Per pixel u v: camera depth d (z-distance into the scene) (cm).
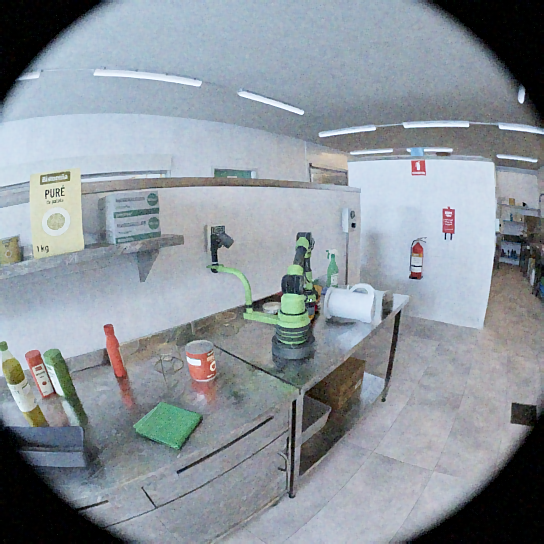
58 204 68.3
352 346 113.4
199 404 79.5
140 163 337.8
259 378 94.7
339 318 144.2
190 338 126.8
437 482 98.0
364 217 375.6
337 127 464.9
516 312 294.5
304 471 112.8
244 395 84.8
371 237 373.8
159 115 345.2
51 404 65.7
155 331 123.4
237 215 151.2
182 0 107.8
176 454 57.2
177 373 97.0
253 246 162.3
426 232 316.1
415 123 373.3
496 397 151.2
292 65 226.7
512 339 228.8
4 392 61.4
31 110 191.0
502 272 516.5
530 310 288.2
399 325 172.6
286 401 83.6
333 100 325.8
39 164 234.2
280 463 94.9
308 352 108.2
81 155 277.2
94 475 43.2
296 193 184.0
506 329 255.5
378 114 366.8
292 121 435.1
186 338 126.7
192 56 193.3
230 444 67.7
